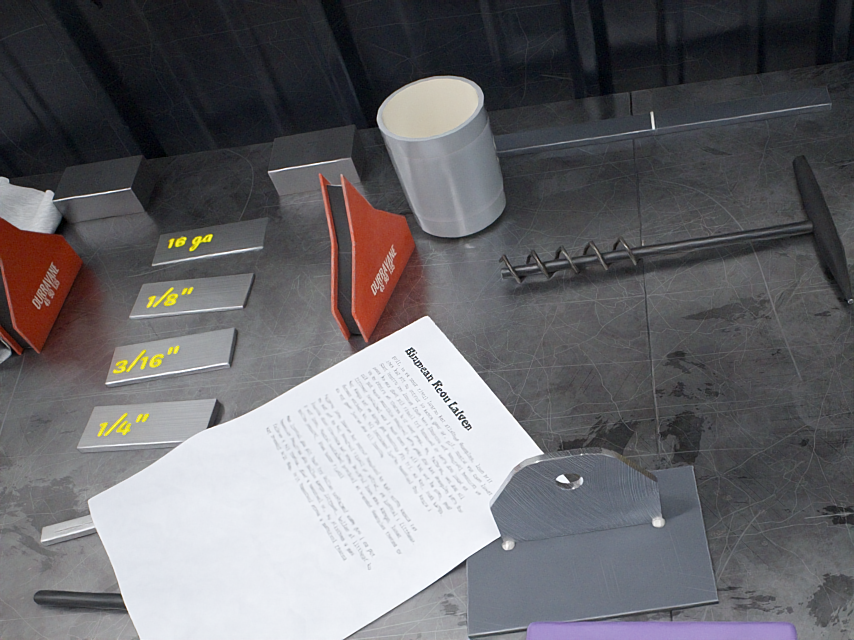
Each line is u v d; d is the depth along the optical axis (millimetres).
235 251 767
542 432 611
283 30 804
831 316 633
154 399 682
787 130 755
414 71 839
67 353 726
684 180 738
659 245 679
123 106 850
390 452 619
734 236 676
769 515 550
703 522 549
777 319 639
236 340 706
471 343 668
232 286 738
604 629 444
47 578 601
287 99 860
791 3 793
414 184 694
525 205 748
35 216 812
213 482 619
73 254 777
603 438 601
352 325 680
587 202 739
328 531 589
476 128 670
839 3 775
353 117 857
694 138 766
